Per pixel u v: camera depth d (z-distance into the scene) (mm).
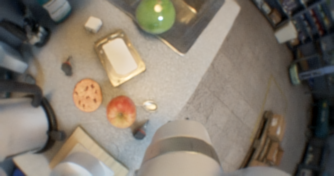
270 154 1331
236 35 1723
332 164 1000
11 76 238
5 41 192
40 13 269
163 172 65
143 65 329
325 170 1122
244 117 1520
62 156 245
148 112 338
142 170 77
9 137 113
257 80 1699
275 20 2031
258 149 1353
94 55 324
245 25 1851
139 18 297
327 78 1465
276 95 1818
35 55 274
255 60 1760
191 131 123
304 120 2200
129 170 299
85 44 322
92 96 296
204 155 78
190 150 81
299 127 2050
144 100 341
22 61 239
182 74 379
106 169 266
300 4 1434
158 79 359
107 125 307
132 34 361
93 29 314
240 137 1459
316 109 2343
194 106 1355
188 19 627
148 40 370
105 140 299
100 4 350
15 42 234
